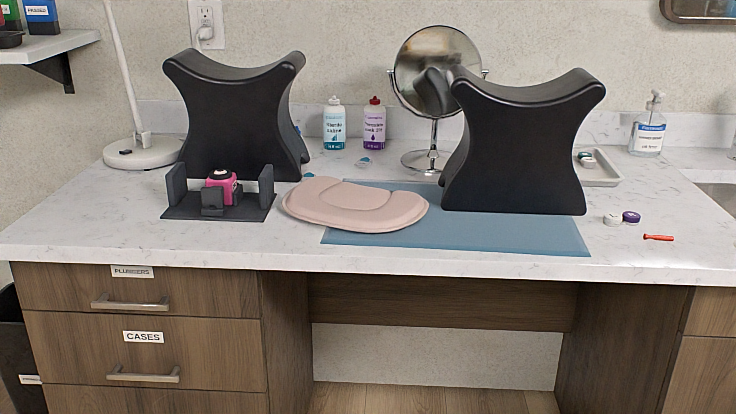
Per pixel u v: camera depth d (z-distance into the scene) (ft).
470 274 3.029
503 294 5.124
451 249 3.089
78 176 3.953
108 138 4.935
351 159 4.314
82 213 3.438
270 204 3.544
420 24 4.444
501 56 4.510
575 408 5.069
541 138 3.285
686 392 3.426
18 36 3.828
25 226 3.279
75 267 3.282
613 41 4.426
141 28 4.556
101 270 3.282
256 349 3.451
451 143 4.673
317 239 3.182
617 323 4.196
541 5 4.348
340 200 3.443
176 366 3.525
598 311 4.585
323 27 4.487
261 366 3.499
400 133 4.727
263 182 3.395
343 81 4.646
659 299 3.554
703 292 3.155
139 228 3.274
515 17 4.391
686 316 3.235
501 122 3.263
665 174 4.118
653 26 4.370
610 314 4.334
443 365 5.714
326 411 5.492
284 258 3.043
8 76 4.761
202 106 3.716
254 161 3.843
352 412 5.484
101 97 4.794
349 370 5.794
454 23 4.429
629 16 4.350
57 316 3.424
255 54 4.594
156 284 3.302
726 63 4.451
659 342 3.536
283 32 4.516
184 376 3.558
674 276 2.976
